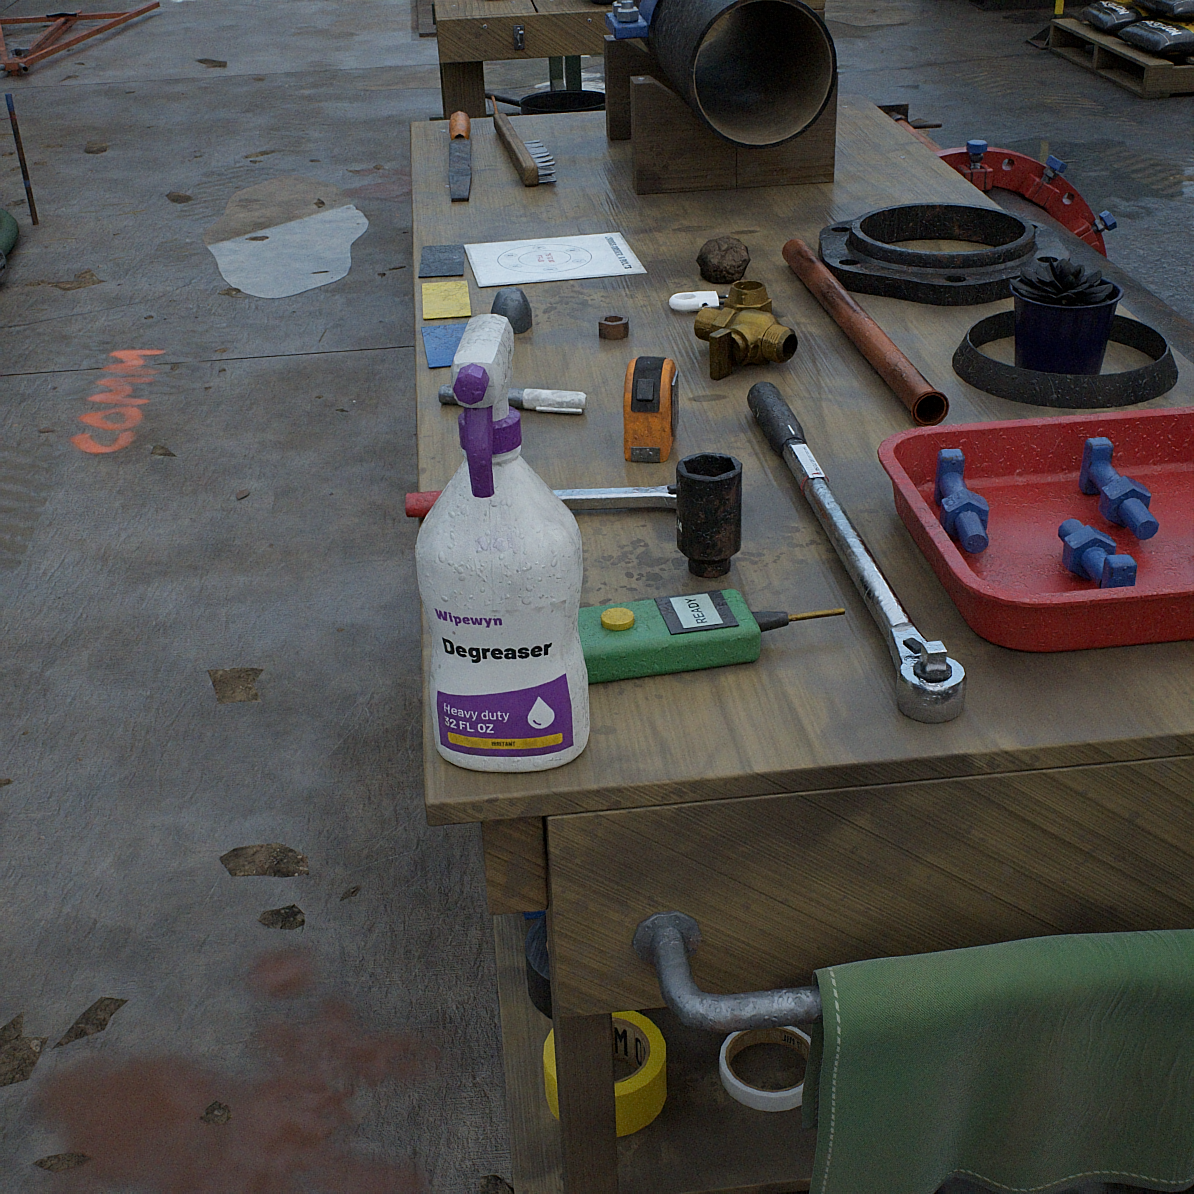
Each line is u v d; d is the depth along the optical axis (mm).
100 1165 1680
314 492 3134
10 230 4672
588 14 3271
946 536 1056
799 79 1927
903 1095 927
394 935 1983
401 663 2555
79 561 2909
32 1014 1884
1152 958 914
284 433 3400
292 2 8661
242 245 4638
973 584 997
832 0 8075
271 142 5775
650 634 1000
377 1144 1693
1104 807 957
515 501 848
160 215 4961
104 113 6316
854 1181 963
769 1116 1377
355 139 5769
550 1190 1317
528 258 1785
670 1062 1436
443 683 902
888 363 1401
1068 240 2537
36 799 2264
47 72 7124
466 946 1961
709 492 1077
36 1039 1845
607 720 967
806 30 1886
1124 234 4429
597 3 3331
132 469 3263
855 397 1401
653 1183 1319
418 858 2116
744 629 1004
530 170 2052
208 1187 1650
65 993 1913
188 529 3009
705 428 1353
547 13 3263
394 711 2432
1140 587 987
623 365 1490
